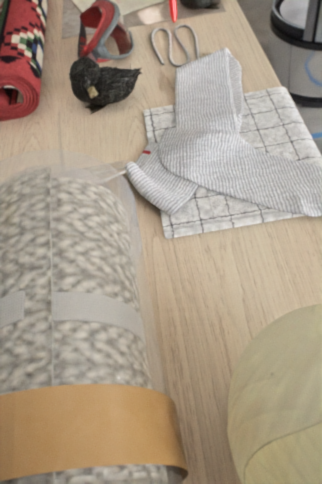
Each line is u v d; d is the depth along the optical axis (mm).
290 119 641
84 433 253
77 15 919
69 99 738
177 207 546
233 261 510
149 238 543
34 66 704
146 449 267
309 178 563
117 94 689
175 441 298
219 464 384
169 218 553
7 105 701
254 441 269
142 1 918
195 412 413
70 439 248
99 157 642
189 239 536
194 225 542
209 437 398
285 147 609
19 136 691
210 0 865
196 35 823
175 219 551
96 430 256
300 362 267
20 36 725
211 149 588
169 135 627
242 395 293
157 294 494
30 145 675
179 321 471
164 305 485
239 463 284
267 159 593
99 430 257
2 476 235
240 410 289
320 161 586
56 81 775
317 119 1845
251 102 677
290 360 273
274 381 271
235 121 631
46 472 236
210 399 419
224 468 381
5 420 253
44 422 252
